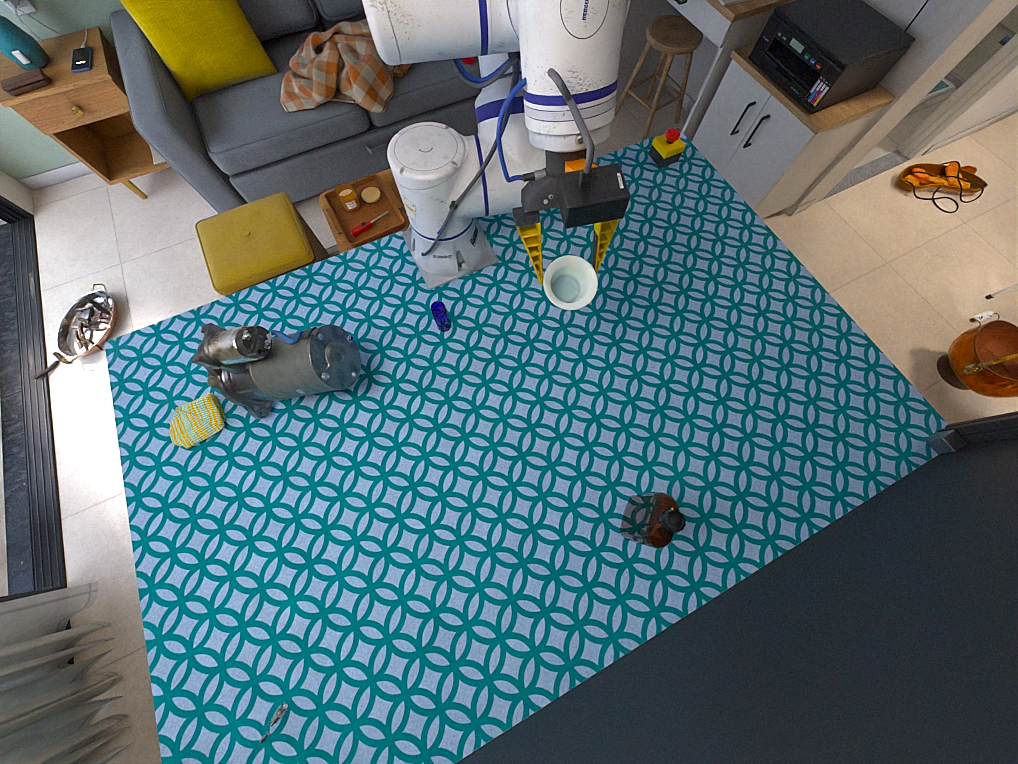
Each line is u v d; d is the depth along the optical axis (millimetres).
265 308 919
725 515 764
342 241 1442
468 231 869
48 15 1592
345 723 641
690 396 852
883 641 425
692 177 1084
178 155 1532
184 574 717
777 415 839
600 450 807
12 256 1895
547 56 333
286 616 694
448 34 392
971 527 534
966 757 287
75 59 1552
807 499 777
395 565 726
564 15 308
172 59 1543
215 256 1406
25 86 1477
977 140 2266
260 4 1635
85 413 1622
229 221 1464
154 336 890
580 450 807
